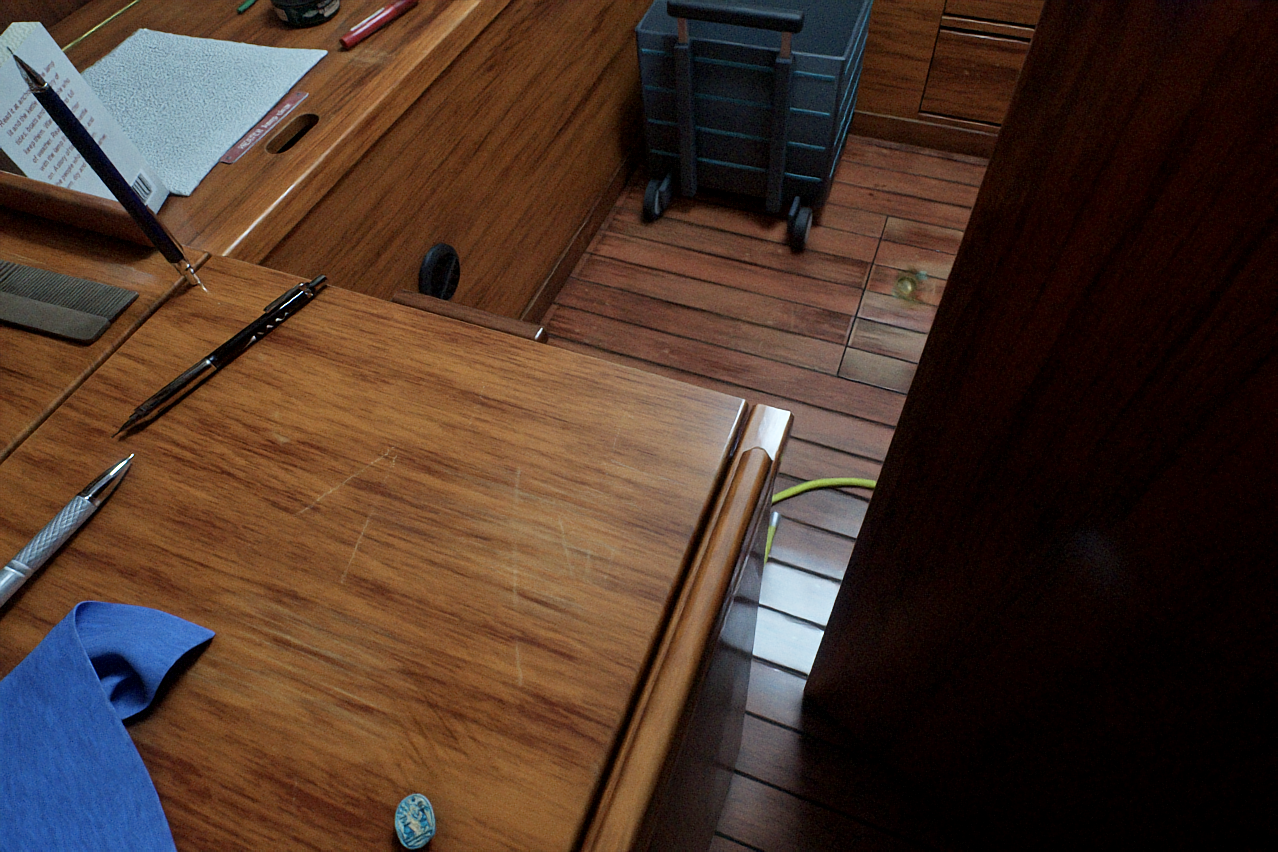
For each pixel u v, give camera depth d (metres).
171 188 0.829
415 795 0.276
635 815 0.253
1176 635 0.433
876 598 0.677
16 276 0.453
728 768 0.827
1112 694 0.515
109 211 0.448
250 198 0.787
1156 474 0.369
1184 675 0.450
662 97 1.423
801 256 1.515
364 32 0.993
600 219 1.578
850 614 0.741
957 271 0.374
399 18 1.032
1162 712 0.489
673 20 1.496
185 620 0.326
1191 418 0.335
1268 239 0.267
